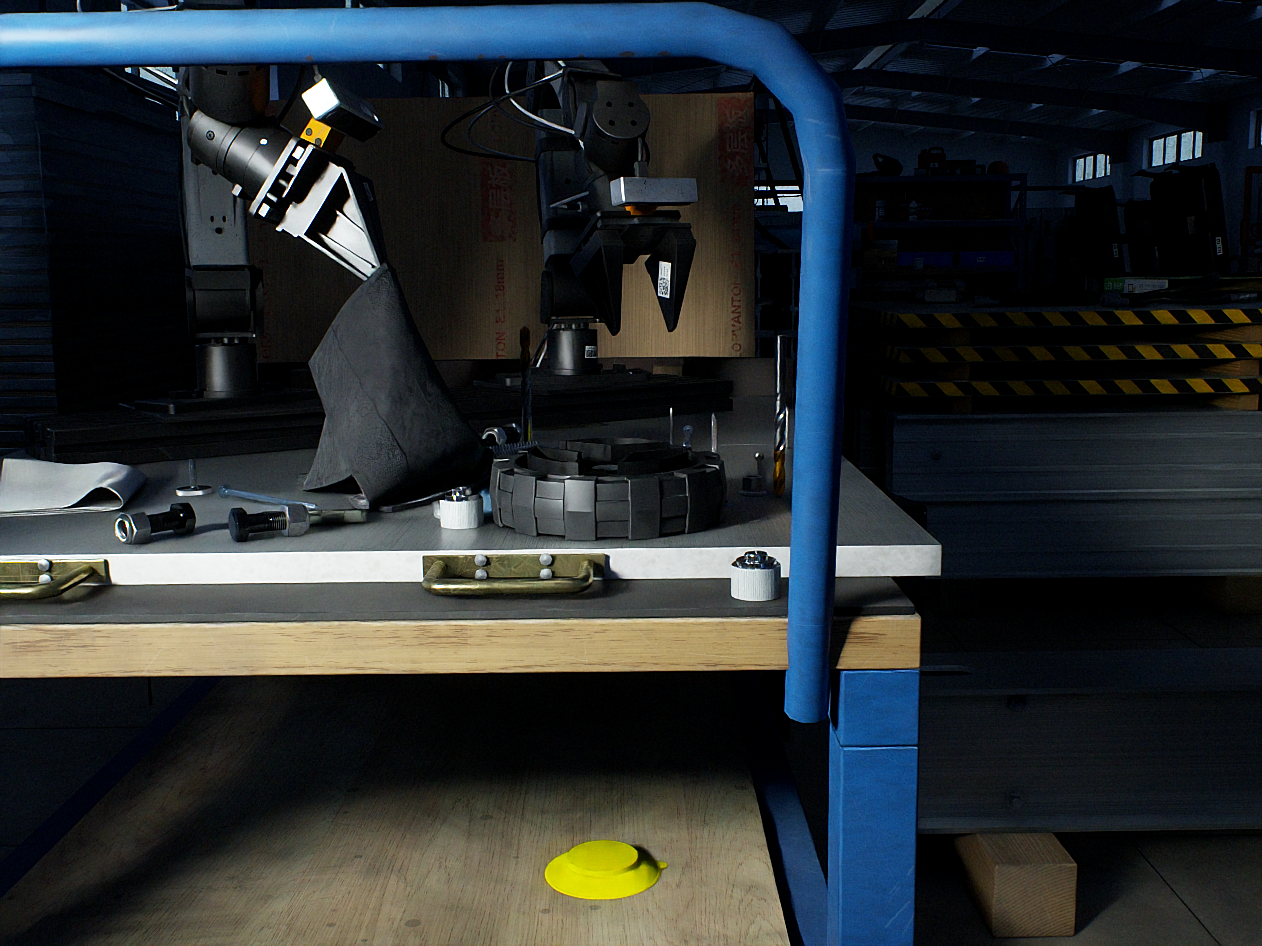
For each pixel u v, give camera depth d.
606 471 0.990
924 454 3.054
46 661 0.830
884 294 8.810
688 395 1.705
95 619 0.830
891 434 3.129
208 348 1.416
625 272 2.289
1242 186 17.513
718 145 2.271
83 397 4.123
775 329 3.240
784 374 1.066
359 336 1.061
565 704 1.752
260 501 1.104
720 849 1.309
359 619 0.828
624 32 0.673
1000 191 12.292
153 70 1.099
